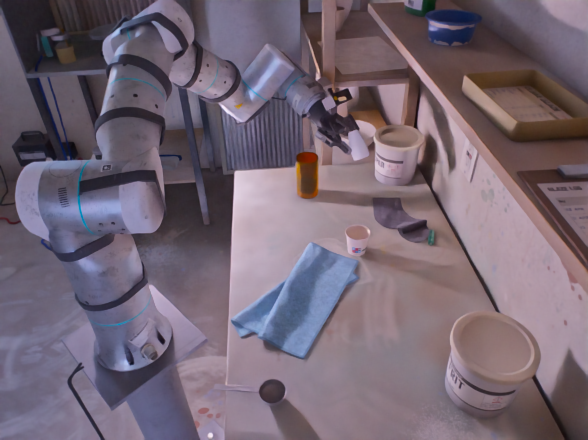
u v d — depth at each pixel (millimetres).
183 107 2263
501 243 989
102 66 2146
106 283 783
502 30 920
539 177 518
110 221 696
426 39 922
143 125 760
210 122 3011
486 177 1037
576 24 700
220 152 3155
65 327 2147
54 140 2314
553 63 765
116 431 1747
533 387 865
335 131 1253
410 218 1271
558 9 740
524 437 791
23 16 2099
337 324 995
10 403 1847
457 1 1120
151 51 831
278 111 2963
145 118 764
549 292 824
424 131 1429
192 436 1199
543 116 631
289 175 1462
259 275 1117
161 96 821
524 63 807
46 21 2325
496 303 1031
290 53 2774
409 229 1218
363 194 1371
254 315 1011
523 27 845
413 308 1024
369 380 887
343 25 1835
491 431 802
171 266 2452
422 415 829
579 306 742
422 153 1463
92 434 1740
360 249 1146
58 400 1854
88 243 745
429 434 801
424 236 1205
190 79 1064
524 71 706
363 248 1148
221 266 2443
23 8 2103
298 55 2786
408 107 1455
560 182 509
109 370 910
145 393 988
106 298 802
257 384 887
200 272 2412
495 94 691
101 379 894
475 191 1099
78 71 2112
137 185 682
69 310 2228
